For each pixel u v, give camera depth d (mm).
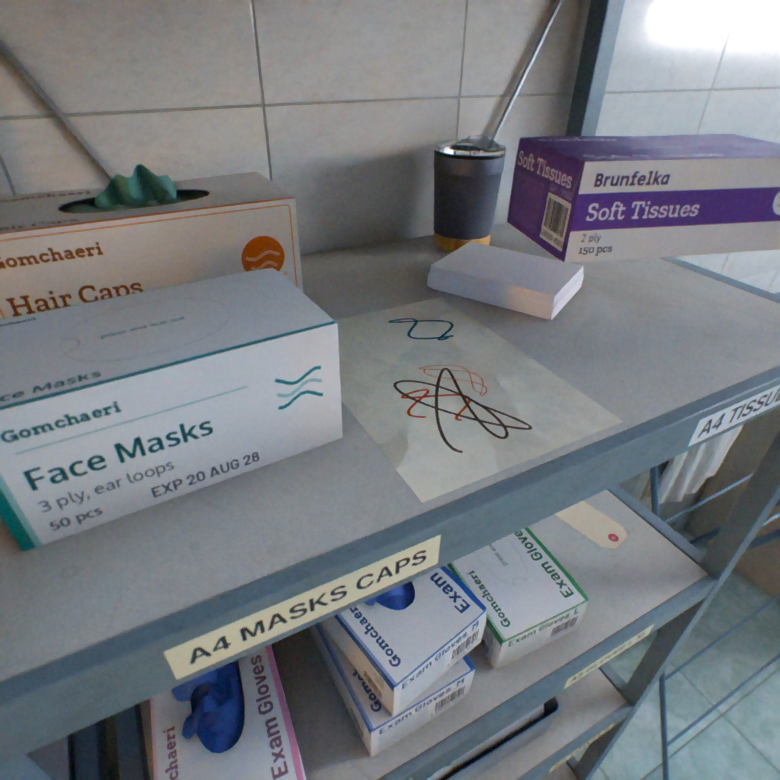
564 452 332
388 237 681
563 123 716
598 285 560
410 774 498
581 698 920
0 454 231
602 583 679
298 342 285
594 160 361
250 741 464
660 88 765
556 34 640
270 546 268
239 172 552
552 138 445
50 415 235
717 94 827
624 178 371
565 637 617
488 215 617
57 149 467
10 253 351
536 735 849
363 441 339
